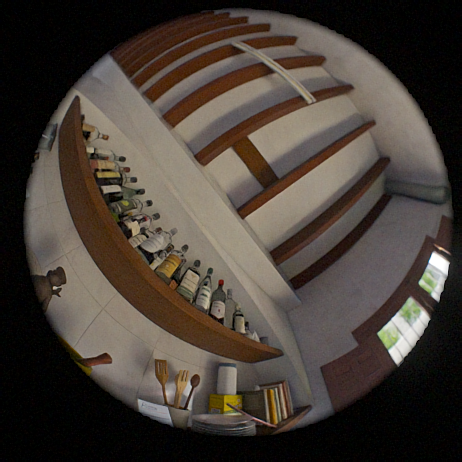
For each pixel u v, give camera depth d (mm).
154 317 330
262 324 635
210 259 746
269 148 1012
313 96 654
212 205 759
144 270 276
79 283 161
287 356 470
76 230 226
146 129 587
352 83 454
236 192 1130
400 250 520
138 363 152
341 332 524
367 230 1047
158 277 306
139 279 269
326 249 1320
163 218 709
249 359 477
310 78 686
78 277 167
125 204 338
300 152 1014
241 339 385
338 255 1161
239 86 795
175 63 585
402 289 308
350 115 805
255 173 1049
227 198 1027
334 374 231
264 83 774
